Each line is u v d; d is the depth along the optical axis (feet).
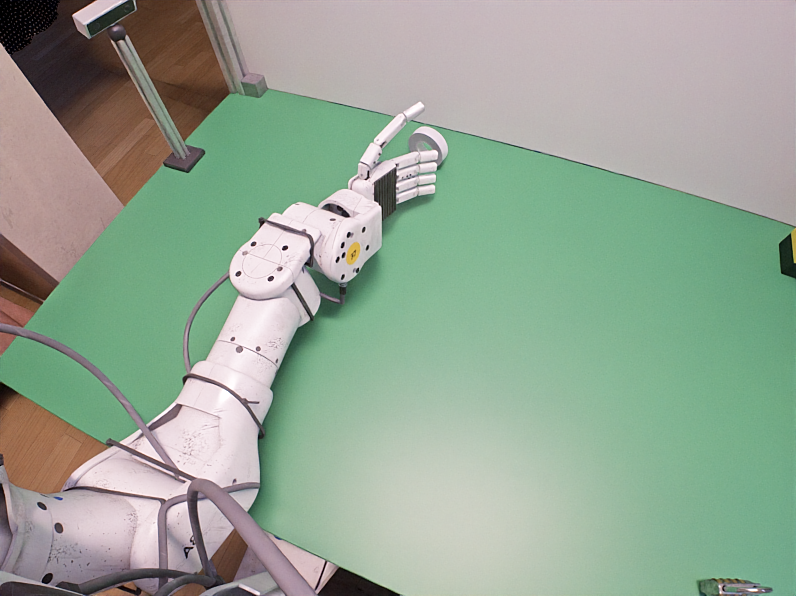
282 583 0.354
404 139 2.778
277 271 1.554
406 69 2.565
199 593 3.492
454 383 1.963
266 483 1.762
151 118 6.702
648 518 1.652
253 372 1.487
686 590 1.513
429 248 2.340
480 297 2.182
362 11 2.353
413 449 1.821
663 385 1.927
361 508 1.709
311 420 1.892
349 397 1.941
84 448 4.123
